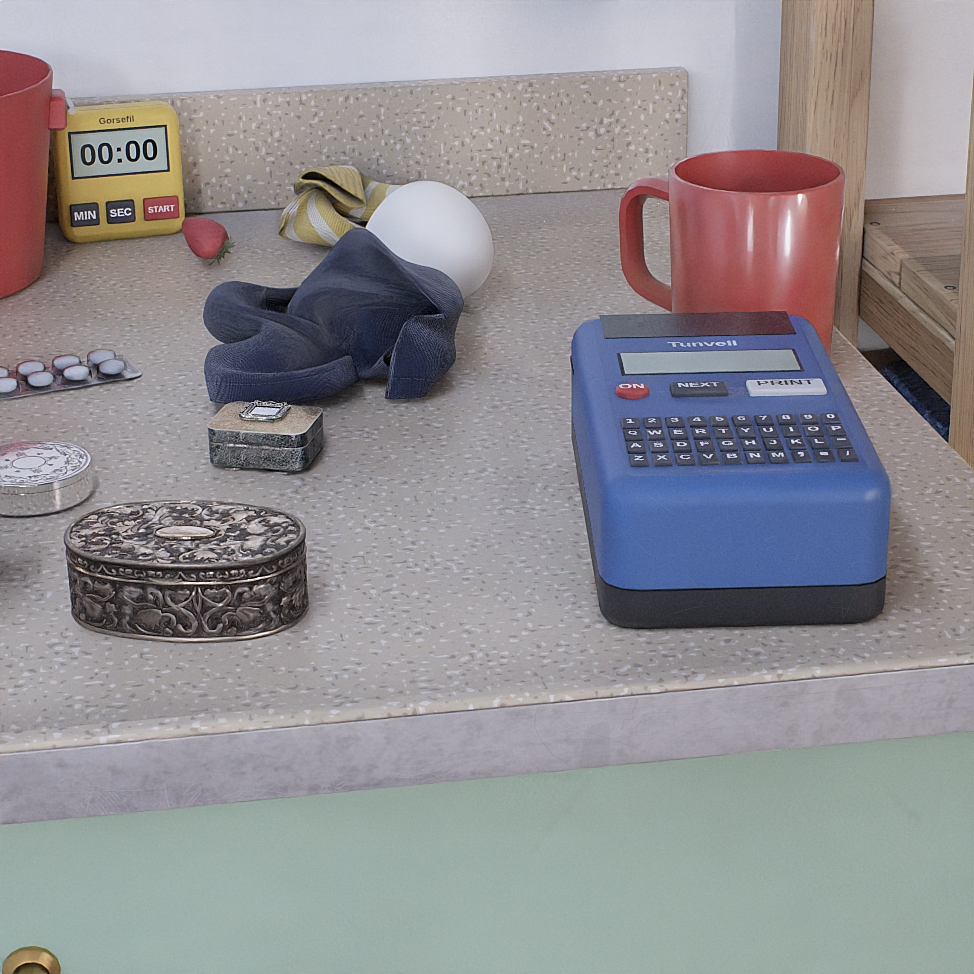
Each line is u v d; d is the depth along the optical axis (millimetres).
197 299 1200
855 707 808
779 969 878
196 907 825
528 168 1372
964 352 1118
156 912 823
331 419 1034
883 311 1351
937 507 931
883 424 1018
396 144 1353
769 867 859
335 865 828
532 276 1228
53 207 1334
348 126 1345
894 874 870
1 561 896
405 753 785
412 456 991
